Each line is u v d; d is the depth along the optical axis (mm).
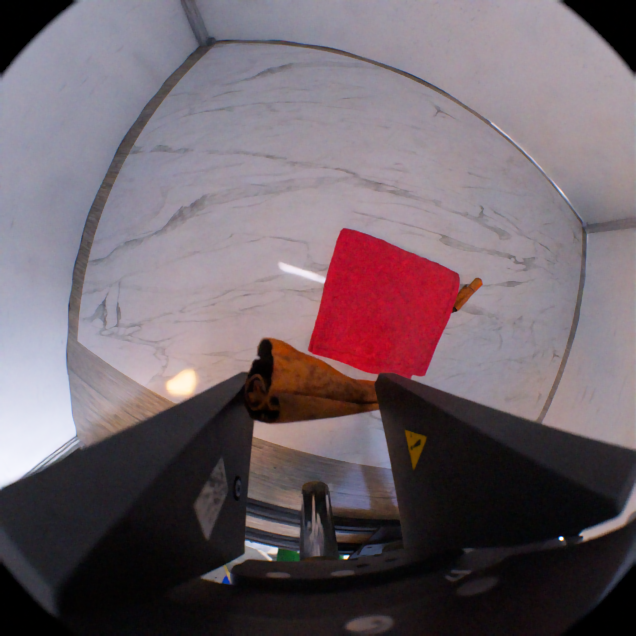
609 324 247
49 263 214
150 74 190
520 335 345
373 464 359
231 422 55
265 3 127
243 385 70
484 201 310
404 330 297
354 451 353
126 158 265
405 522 53
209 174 285
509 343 345
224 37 219
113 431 331
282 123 279
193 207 291
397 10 113
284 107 275
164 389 323
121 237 287
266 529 377
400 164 297
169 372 320
